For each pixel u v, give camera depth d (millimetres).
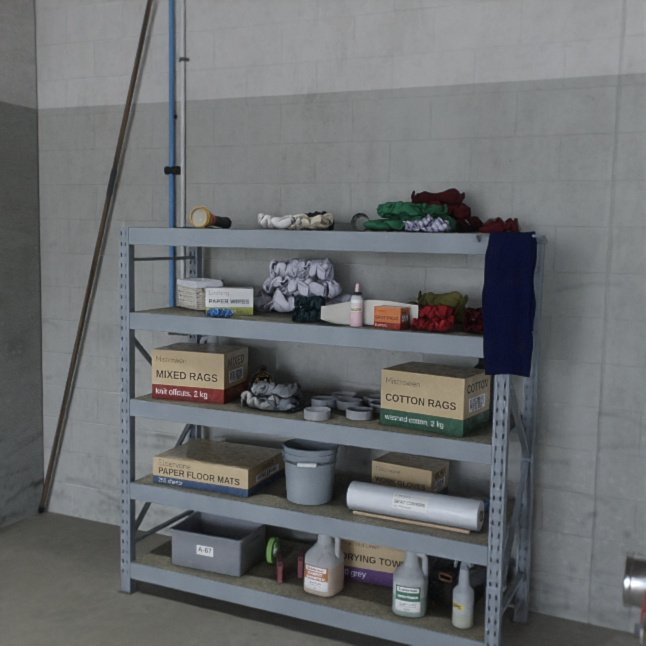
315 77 4182
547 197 3752
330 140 4177
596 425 3749
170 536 4822
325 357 4297
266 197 4361
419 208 3499
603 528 3777
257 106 4336
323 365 4306
